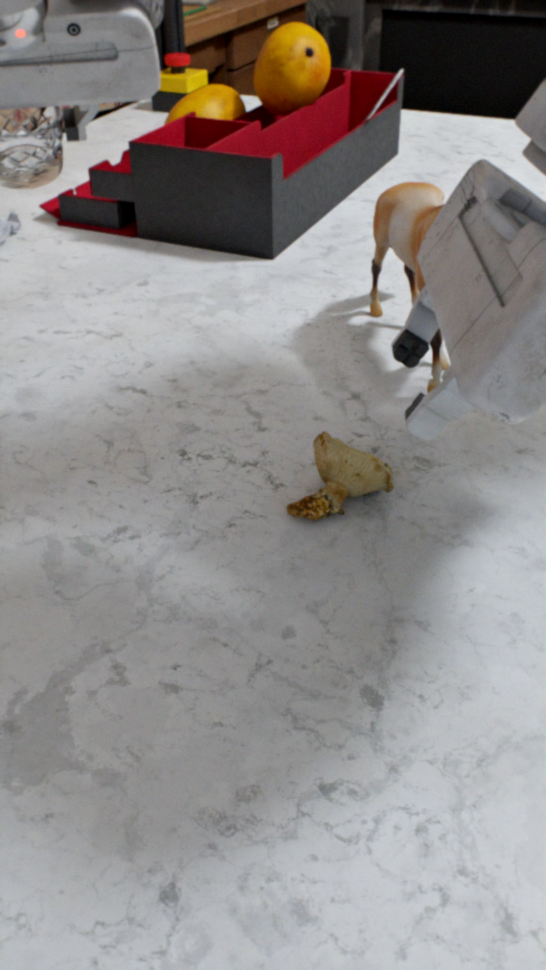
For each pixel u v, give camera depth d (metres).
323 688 0.434
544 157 0.418
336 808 0.379
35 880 0.354
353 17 2.370
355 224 0.965
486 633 0.463
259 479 0.578
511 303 0.397
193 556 0.516
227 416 0.642
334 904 0.345
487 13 2.264
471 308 0.435
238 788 0.388
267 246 0.876
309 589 0.492
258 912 0.342
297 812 0.378
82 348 0.731
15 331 0.759
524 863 0.358
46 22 0.524
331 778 0.392
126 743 0.408
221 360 0.712
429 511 0.548
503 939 0.333
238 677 0.440
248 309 0.790
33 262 0.885
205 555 0.516
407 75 2.449
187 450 0.606
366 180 1.088
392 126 1.131
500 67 2.344
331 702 0.427
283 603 0.483
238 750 0.405
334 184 0.990
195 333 0.752
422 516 0.544
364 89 1.151
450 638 0.460
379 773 0.394
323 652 0.453
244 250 0.890
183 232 0.908
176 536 0.531
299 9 2.166
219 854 0.363
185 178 0.872
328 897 0.347
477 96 2.407
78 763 0.399
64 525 0.540
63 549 0.522
